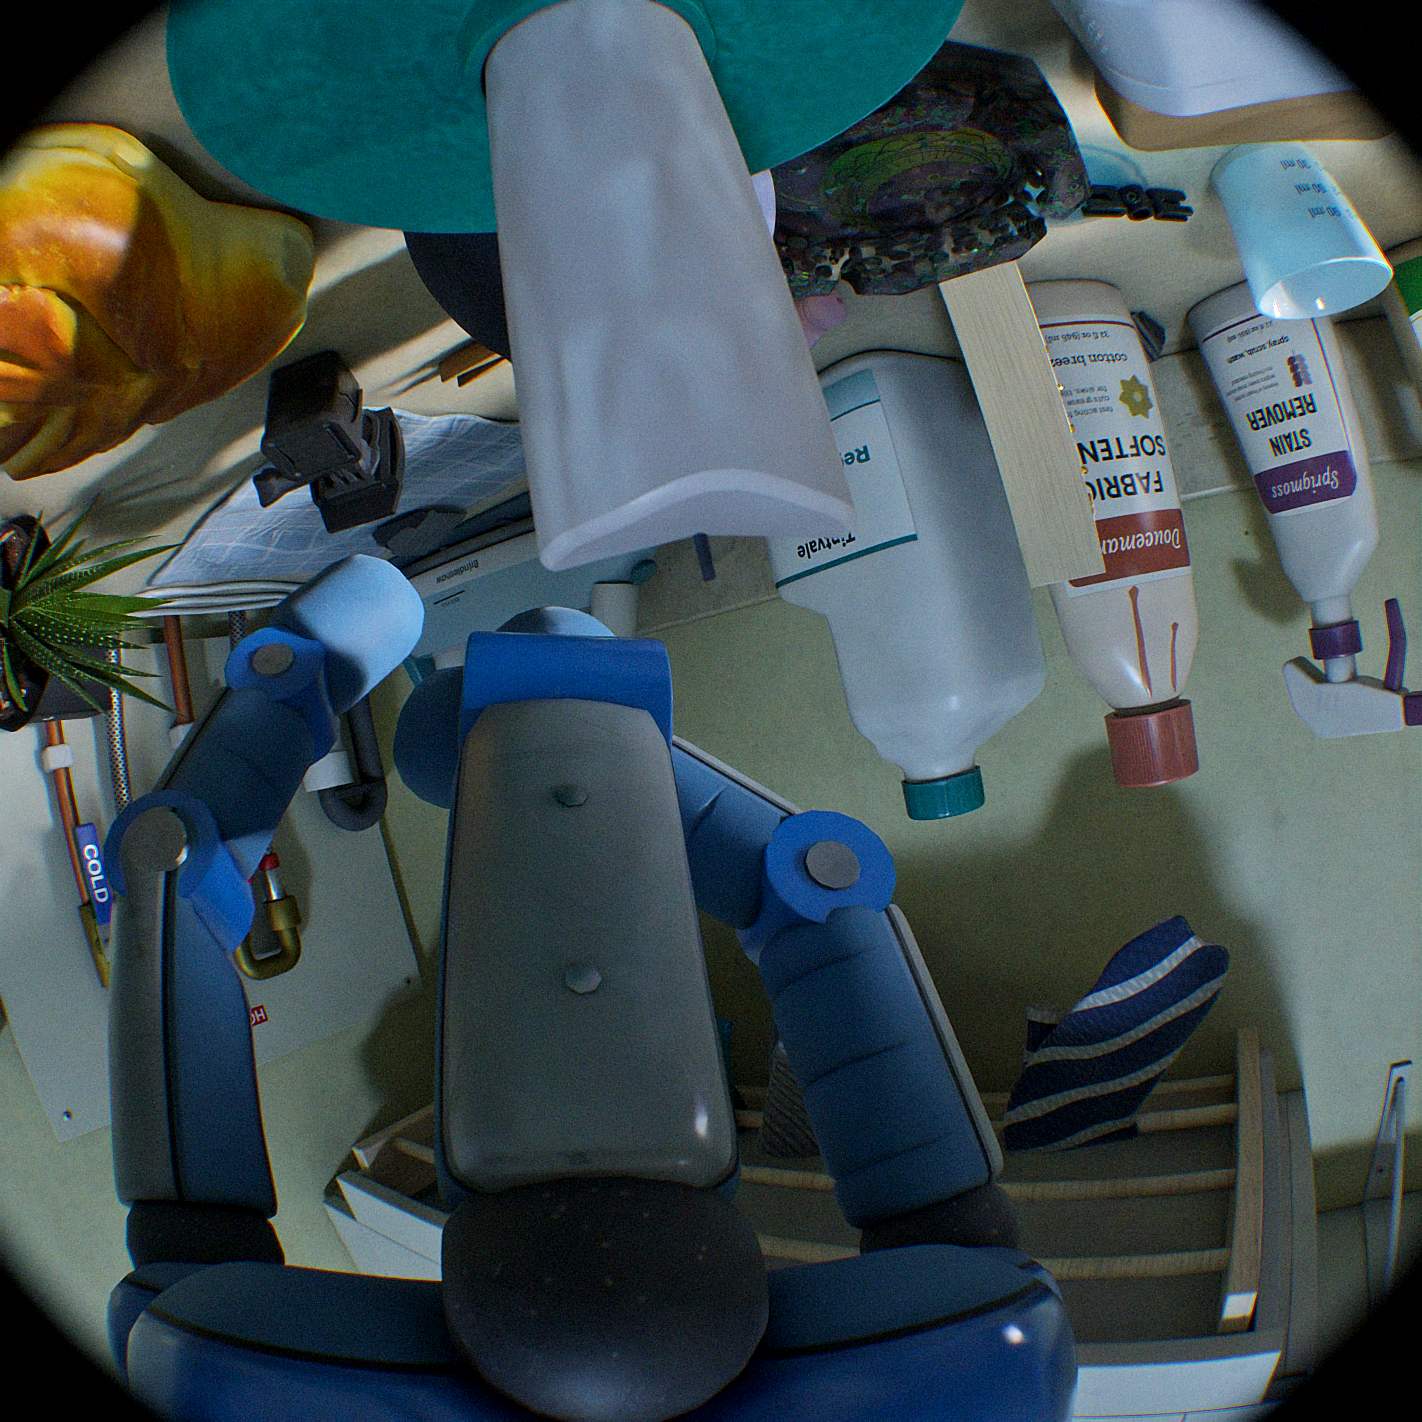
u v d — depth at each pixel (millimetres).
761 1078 711
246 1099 72
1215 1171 327
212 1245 55
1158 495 329
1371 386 364
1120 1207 418
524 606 601
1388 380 355
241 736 97
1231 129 140
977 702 400
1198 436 442
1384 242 245
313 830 710
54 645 283
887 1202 76
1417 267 235
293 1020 643
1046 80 169
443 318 272
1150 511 329
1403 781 403
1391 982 410
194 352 166
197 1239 55
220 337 167
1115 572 334
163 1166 58
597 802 57
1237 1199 290
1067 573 300
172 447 293
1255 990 474
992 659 404
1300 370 308
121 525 353
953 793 448
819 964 94
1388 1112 401
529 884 51
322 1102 657
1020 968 574
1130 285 332
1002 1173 510
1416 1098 390
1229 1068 486
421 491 473
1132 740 346
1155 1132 488
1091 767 531
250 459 341
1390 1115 399
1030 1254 405
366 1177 569
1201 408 437
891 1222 76
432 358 303
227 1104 69
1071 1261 305
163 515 365
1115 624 338
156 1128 61
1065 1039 422
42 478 260
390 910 766
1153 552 331
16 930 436
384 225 50
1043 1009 462
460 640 631
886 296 332
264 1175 68
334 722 117
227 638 660
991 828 575
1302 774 447
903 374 396
